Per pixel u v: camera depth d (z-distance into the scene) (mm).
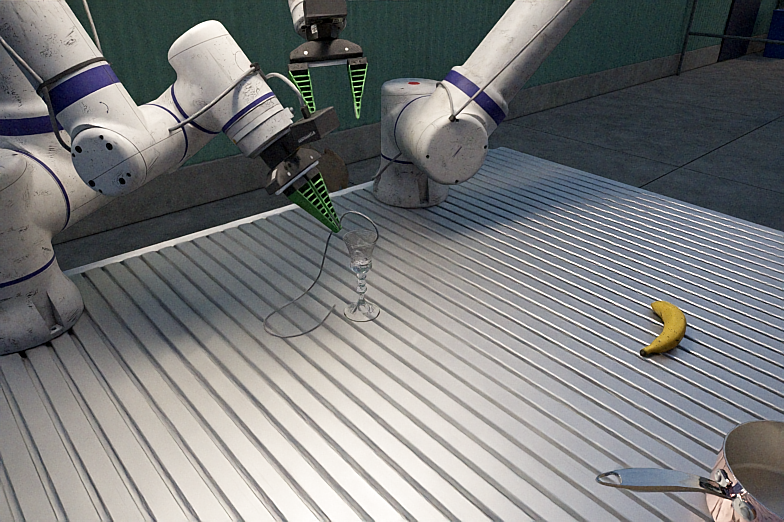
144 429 772
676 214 1428
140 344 952
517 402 829
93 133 756
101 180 786
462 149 1215
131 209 3150
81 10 2666
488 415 805
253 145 880
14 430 768
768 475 716
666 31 6742
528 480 716
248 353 919
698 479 610
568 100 5784
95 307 1028
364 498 681
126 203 3119
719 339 976
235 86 849
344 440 760
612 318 1021
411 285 1111
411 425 786
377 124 4151
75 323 984
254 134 873
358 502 676
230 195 3539
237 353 938
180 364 893
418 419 797
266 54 3383
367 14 3758
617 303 1065
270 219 1368
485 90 1188
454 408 816
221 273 1141
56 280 958
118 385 848
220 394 835
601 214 1422
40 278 921
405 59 4136
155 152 810
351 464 741
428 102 1242
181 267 1160
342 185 3400
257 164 3590
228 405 816
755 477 713
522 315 1025
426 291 1092
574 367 900
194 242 1264
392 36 3968
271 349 929
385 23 3888
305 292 1033
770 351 943
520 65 1196
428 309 1038
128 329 988
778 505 677
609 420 800
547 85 5436
